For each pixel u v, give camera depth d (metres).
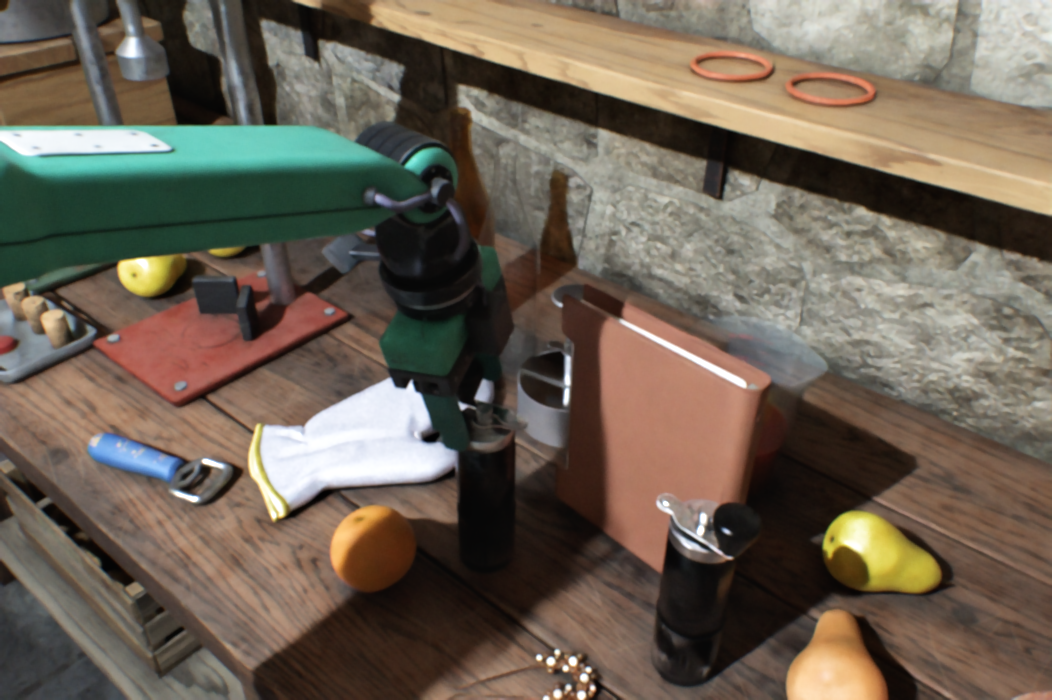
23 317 1.069
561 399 0.891
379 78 1.320
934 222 0.876
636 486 0.744
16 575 1.659
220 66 1.596
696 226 1.058
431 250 0.549
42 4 1.293
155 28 1.411
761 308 1.050
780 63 0.864
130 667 1.490
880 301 0.949
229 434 0.914
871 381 1.002
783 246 0.998
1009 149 0.691
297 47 1.426
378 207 0.491
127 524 0.812
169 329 1.047
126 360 0.996
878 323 0.962
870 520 0.738
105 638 1.536
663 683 0.685
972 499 0.854
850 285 0.964
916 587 0.740
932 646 0.718
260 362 1.006
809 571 0.778
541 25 0.965
